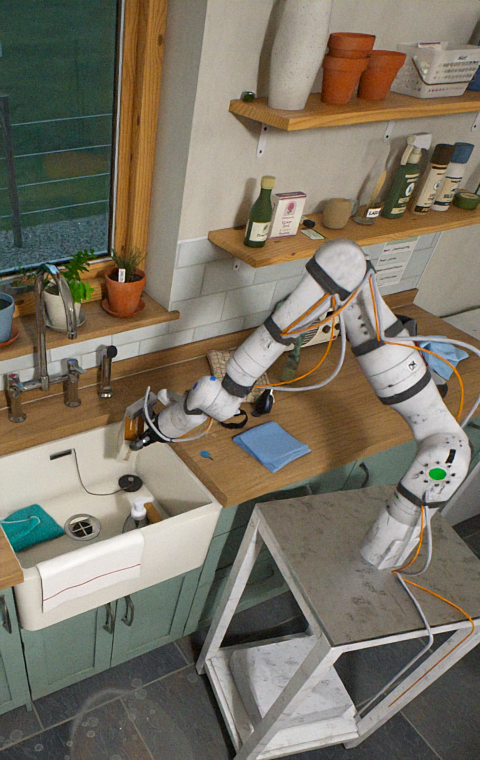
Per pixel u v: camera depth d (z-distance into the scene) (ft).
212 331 5.714
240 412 4.857
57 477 5.446
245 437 4.836
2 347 4.848
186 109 4.084
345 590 3.769
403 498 3.452
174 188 4.550
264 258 4.419
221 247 4.734
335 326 5.809
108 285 4.998
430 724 6.108
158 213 4.884
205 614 6.323
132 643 6.023
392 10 4.065
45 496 5.570
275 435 4.891
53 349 5.047
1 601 4.207
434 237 6.095
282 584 6.645
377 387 3.135
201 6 3.598
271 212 4.365
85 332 5.014
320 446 4.835
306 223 4.889
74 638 5.338
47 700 6.361
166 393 4.069
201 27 3.663
